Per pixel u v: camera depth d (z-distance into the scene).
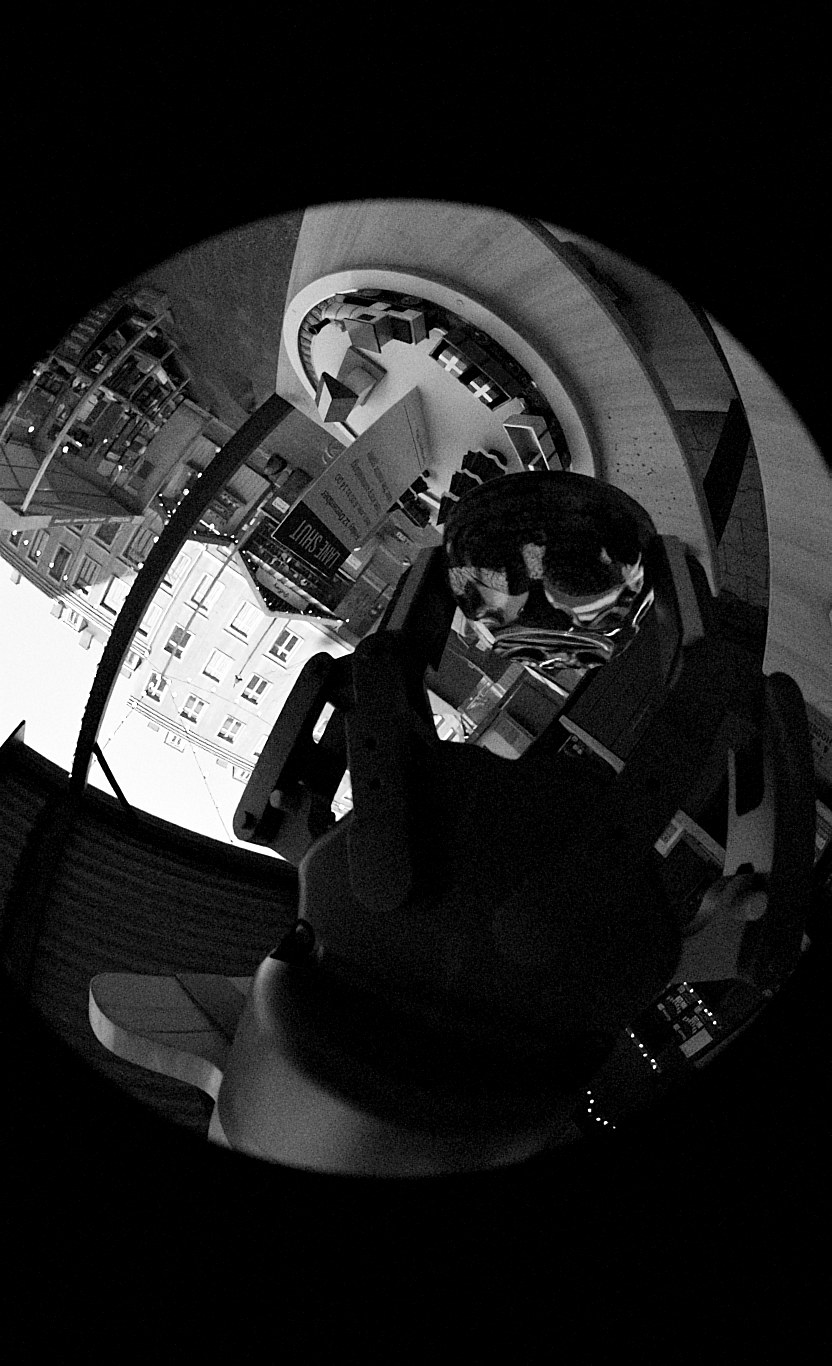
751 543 0.621
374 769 0.066
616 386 0.172
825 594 0.075
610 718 1.352
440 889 0.053
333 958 0.053
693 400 0.329
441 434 0.441
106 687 0.798
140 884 0.911
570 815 0.050
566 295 0.108
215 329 1.277
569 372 0.196
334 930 0.058
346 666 0.101
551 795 0.054
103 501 3.894
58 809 0.820
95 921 0.630
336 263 0.155
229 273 0.612
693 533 0.251
